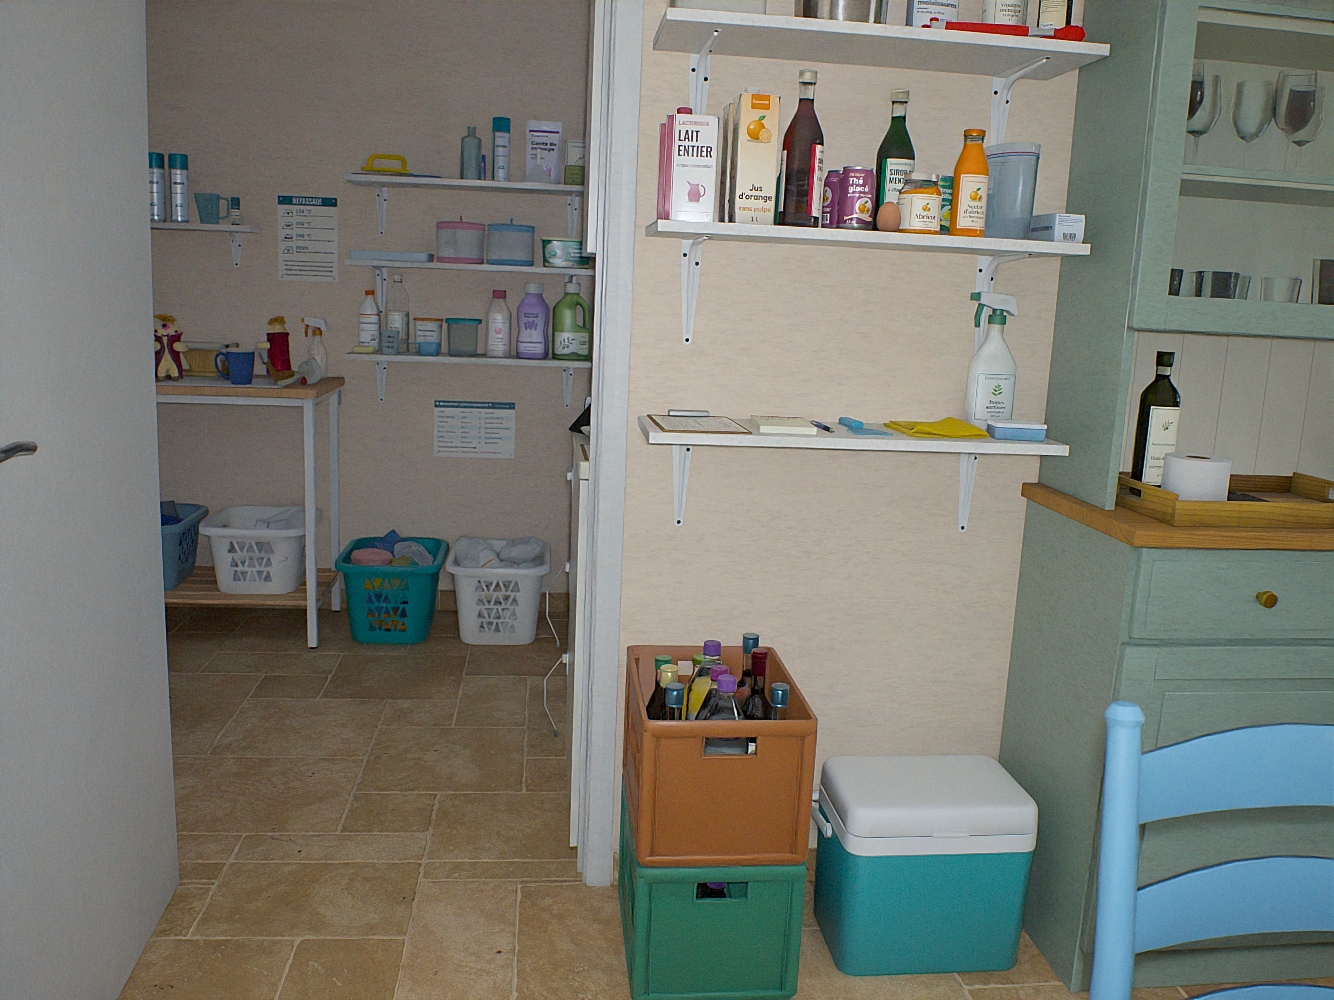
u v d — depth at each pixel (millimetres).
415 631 3790
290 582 3750
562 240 3830
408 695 3337
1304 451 2305
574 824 2412
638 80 2022
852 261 2142
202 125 3797
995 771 2167
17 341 1447
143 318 1961
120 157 1819
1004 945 2063
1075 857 2012
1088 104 2069
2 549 1415
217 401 3521
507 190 3842
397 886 2280
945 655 2320
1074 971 2004
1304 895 981
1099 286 2019
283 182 3863
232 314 3928
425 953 2054
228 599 3661
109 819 1820
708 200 1902
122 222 1839
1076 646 2035
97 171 1717
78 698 1682
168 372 3592
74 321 1643
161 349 3541
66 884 1634
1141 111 1879
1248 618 1883
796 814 1894
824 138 2092
